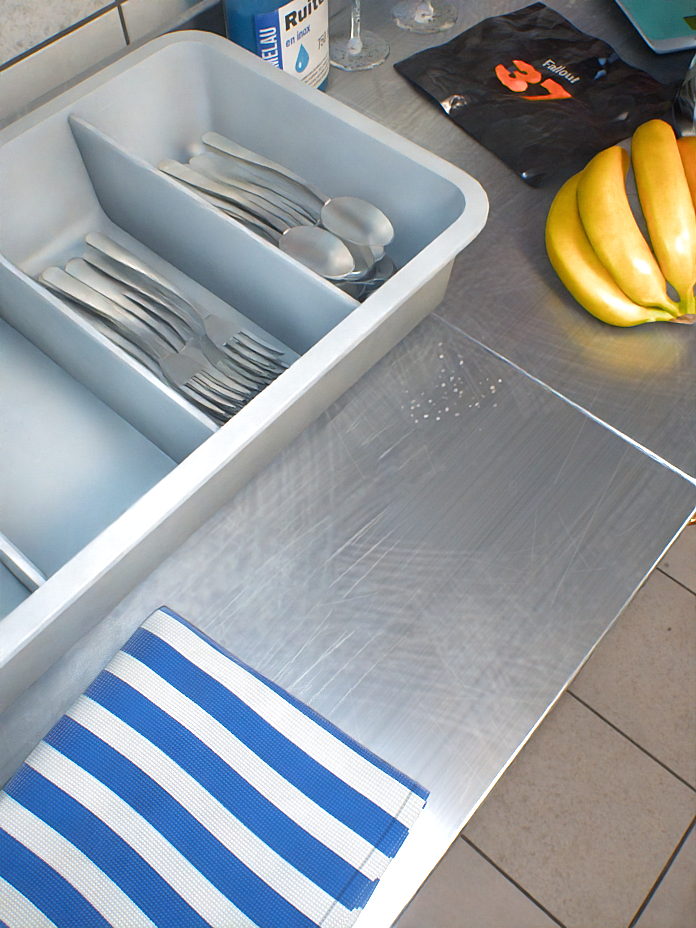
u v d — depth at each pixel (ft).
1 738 1.526
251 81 2.066
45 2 2.027
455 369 1.969
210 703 1.530
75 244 2.164
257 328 2.022
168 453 1.816
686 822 4.168
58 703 1.560
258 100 2.093
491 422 1.890
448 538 1.738
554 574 1.696
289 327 1.920
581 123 2.383
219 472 1.600
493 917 3.951
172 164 2.088
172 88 2.173
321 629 1.635
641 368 1.970
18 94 2.115
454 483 1.807
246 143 2.238
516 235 2.201
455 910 3.966
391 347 1.944
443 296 2.018
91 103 2.010
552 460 1.838
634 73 2.527
